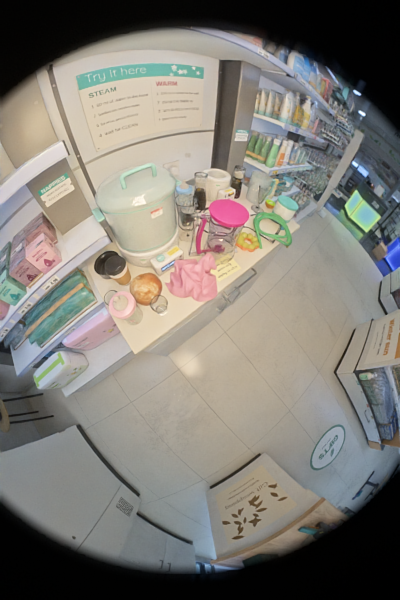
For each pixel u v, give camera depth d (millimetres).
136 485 795
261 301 1443
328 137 572
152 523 536
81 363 779
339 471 572
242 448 955
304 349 1256
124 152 398
